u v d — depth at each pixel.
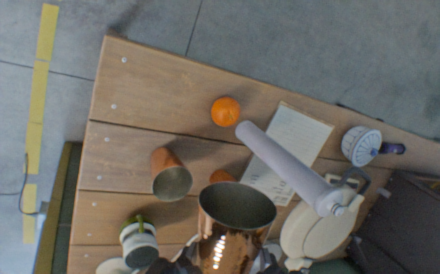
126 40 0.446
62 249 0.731
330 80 1.806
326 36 1.635
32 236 1.441
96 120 0.487
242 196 0.298
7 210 1.319
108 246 0.616
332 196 0.377
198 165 0.615
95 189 0.540
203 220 0.240
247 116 0.609
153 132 0.536
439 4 1.939
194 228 0.699
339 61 1.765
